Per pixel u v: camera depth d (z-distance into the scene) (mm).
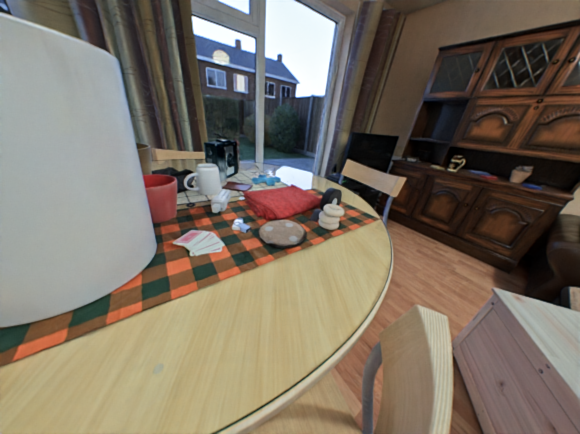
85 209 212
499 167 1821
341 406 407
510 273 1601
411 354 232
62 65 168
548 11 1469
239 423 172
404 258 1652
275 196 588
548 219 1376
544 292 1167
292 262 376
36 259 195
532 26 1539
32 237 187
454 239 1854
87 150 200
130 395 182
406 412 197
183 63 1173
